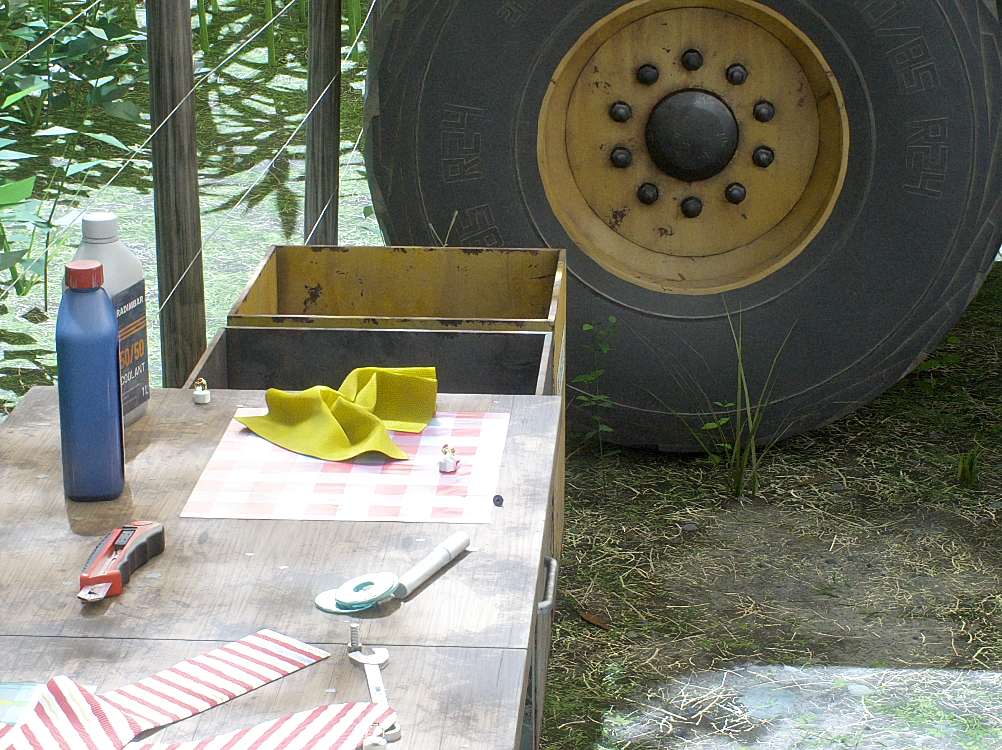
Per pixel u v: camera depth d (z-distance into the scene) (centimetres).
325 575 236.0
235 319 413.1
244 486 259.4
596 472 519.2
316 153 642.9
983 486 511.0
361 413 271.3
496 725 204.6
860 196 502.2
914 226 499.5
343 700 209.3
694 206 514.5
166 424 279.1
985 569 467.3
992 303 643.4
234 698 209.6
